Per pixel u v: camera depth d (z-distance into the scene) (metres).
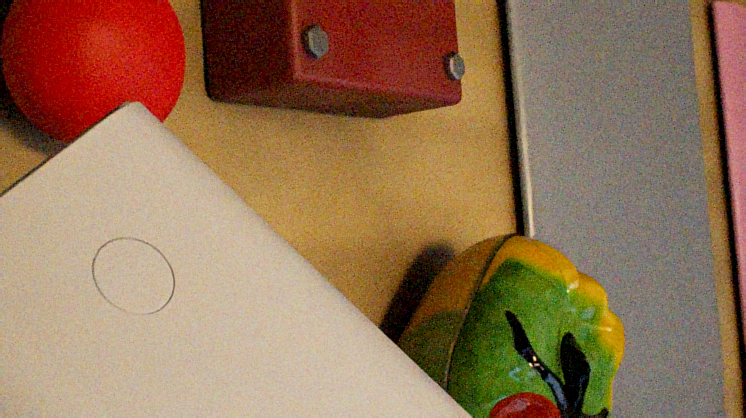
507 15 0.630
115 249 0.240
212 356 0.238
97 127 0.253
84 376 0.222
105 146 0.252
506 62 0.638
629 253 0.695
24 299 0.224
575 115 0.660
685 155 0.773
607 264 0.672
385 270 0.536
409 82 0.486
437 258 0.569
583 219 0.655
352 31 0.460
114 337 0.229
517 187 0.634
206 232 0.253
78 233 0.237
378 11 0.474
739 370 0.850
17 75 0.362
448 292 0.508
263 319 0.249
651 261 0.717
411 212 0.556
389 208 0.543
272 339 0.247
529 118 0.628
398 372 0.260
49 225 0.235
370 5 0.471
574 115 0.659
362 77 0.462
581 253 0.649
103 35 0.358
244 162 0.472
